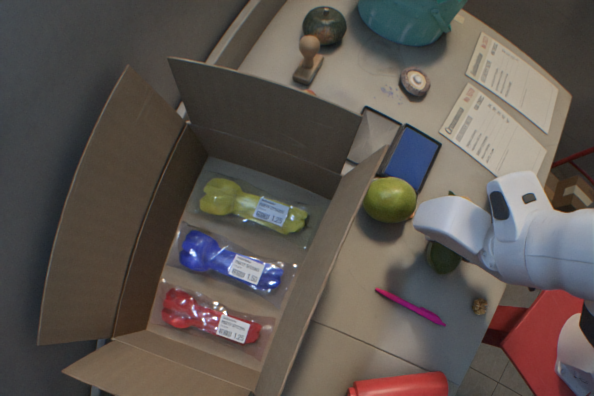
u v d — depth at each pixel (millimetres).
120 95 151
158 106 195
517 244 239
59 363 277
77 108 134
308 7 252
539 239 216
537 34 467
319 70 307
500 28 515
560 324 525
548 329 525
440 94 338
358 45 293
